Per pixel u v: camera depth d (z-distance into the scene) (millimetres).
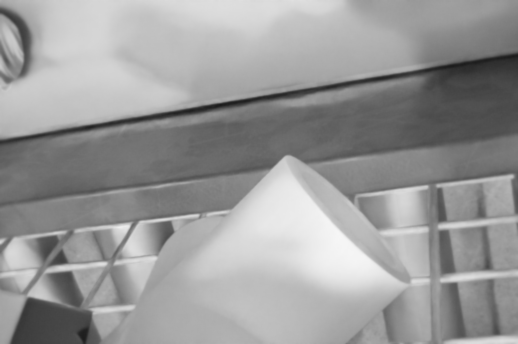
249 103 442
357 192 356
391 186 351
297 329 103
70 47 447
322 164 352
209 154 390
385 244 119
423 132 350
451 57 408
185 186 372
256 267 103
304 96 430
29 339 98
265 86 436
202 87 444
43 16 441
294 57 424
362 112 388
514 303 1581
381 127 366
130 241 755
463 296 1596
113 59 446
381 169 348
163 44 435
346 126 378
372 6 402
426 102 379
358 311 104
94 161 421
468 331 1638
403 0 398
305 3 408
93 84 457
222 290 105
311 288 101
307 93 433
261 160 367
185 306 105
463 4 393
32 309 104
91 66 451
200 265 109
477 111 355
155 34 433
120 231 749
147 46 438
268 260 102
